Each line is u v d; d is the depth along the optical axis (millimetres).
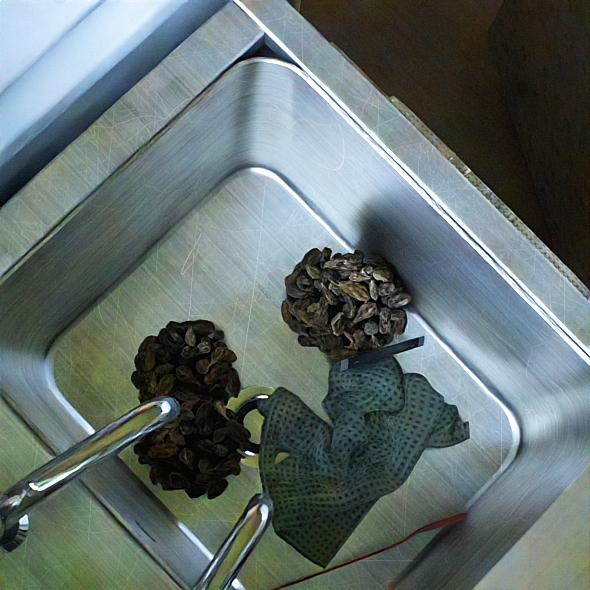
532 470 1171
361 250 1266
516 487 1167
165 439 1201
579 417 1116
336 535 1222
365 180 1130
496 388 1252
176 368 1204
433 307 1226
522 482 1165
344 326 1210
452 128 2020
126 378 1237
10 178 1096
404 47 2040
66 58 1043
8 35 1021
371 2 2051
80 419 1225
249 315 1257
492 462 1247
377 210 1159
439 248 1112
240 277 1264
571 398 1119
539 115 1869
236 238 1271
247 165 1280
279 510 1218
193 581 1030
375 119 1068
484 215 1059
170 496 1219
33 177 1039
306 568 1215
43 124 1055
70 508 991
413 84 2029
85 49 1046
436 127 2019
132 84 1159
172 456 1202
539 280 1052
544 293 1050
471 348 1226
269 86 1116
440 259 1128
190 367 1225
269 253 1270
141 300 1252
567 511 898
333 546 1220
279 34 1076
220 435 1181
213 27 1073
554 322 1051
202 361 1207
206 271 1262
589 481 905
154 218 1203
